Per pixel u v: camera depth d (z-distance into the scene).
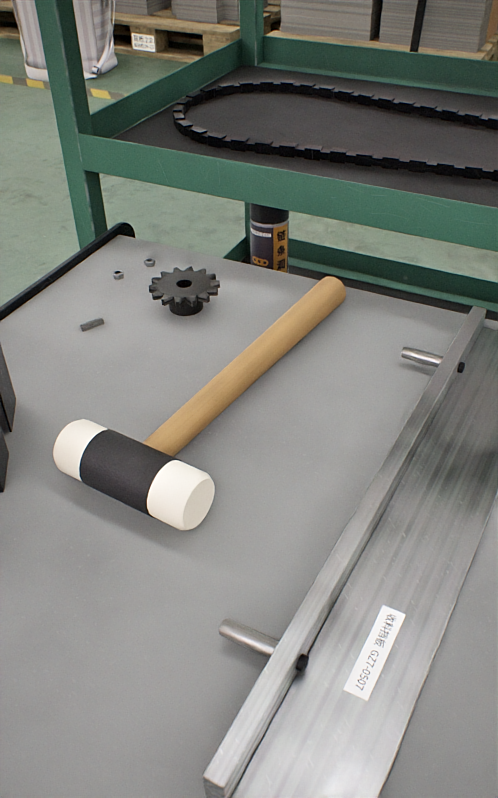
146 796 0.357
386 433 0.558
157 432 0.517
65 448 0.499
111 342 0.654
